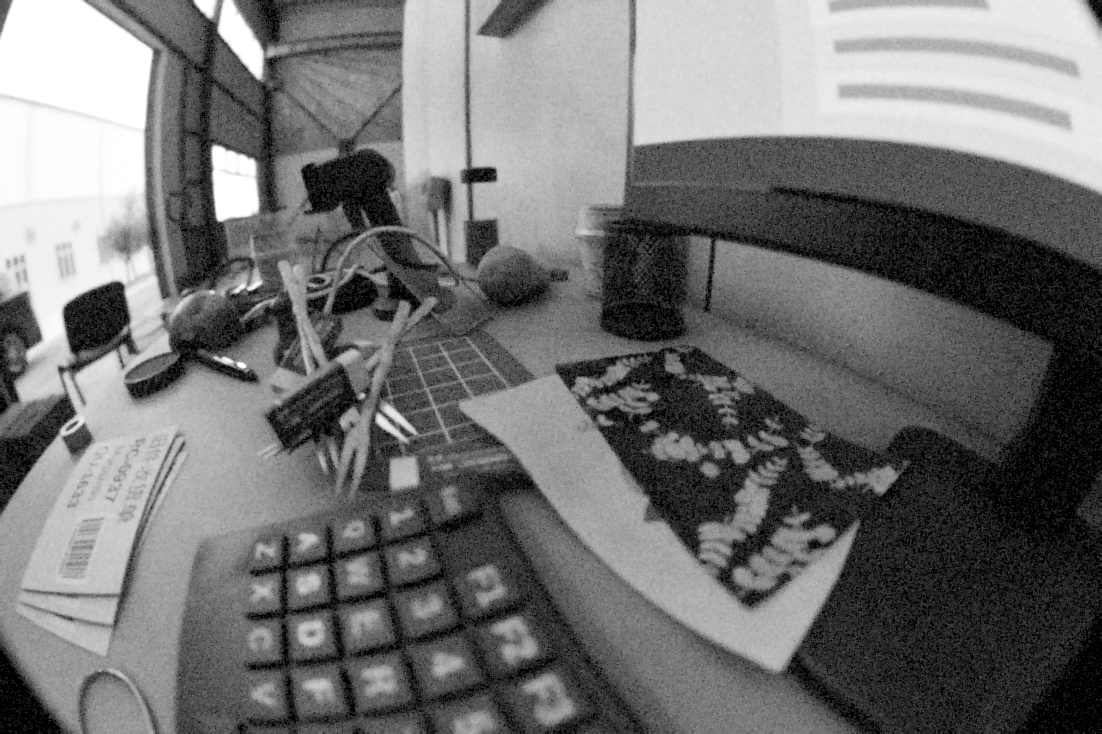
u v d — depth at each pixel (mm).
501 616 78
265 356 286
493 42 771
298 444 149
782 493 129
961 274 55
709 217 144
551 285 495
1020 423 80
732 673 65
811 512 111
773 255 295
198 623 54
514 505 144
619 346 300
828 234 97
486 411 198
